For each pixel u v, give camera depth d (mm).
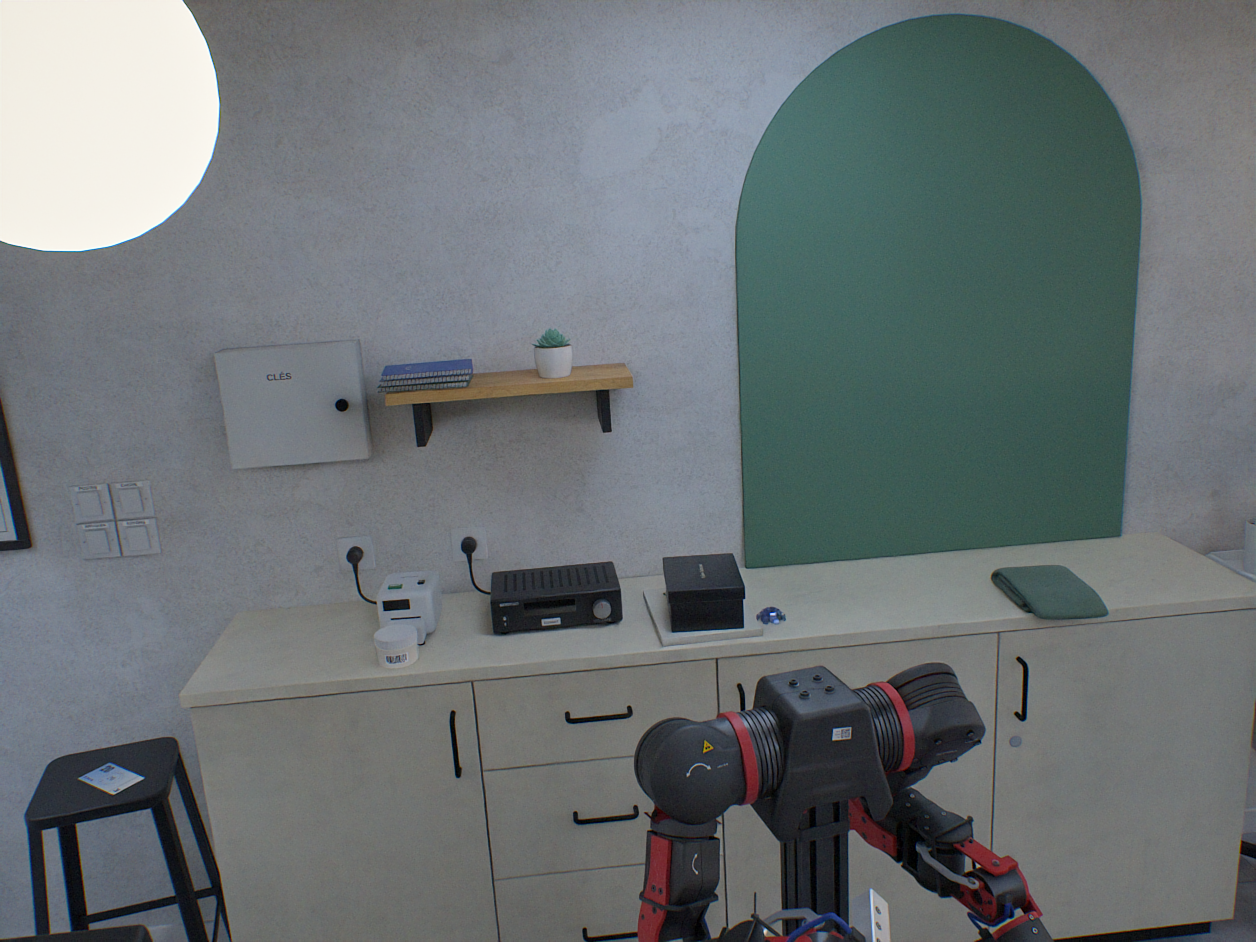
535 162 2260
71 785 2207
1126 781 2292
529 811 2178
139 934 813
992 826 2294
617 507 2470
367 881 2184
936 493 2513
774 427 2436
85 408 2303
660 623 2187
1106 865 2343
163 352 2288
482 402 2379
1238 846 2362
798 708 1136
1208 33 2322
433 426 2383
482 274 2309
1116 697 2237
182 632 2450
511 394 2179
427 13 2168
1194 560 2404
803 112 2266
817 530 2509
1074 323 2439
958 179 2332
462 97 2214
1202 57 2334
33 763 2497
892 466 2486
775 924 2302
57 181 506
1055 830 2307
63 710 2471
